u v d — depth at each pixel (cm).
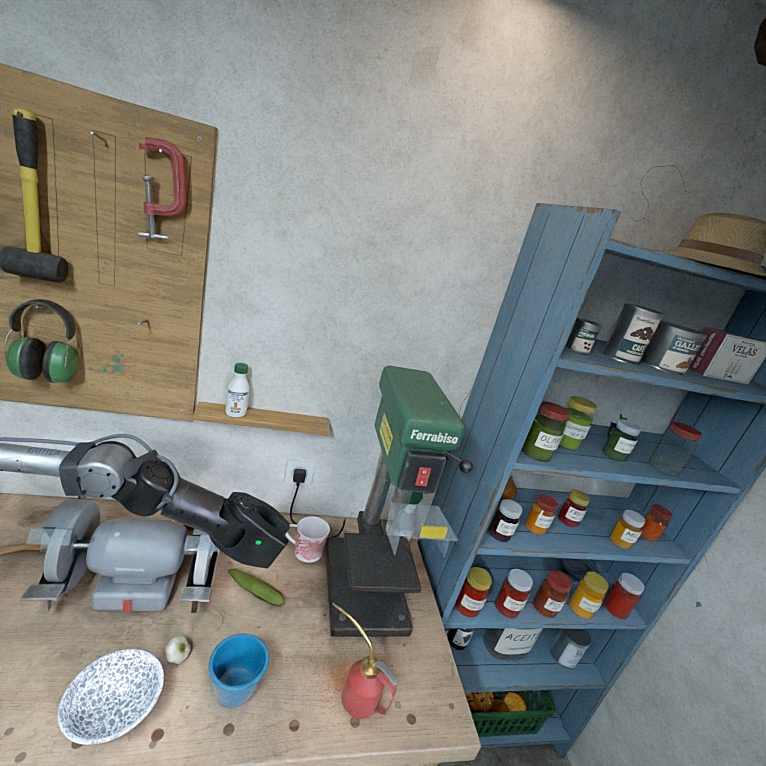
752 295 127.8
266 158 94.8
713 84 104.0
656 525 134.4
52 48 82.0
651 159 108.9
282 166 96.0
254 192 97.3
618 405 140.8
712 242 95.2
